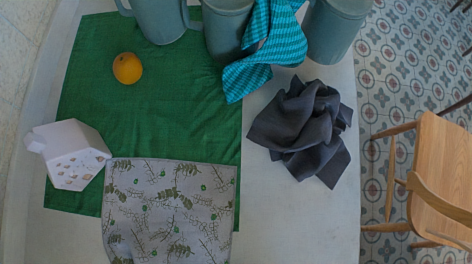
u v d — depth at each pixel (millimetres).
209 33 347
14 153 320
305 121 352
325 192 362
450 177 801
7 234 293
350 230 348
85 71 407
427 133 826
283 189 363
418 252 1137
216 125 384
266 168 370
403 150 1275
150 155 372
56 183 287
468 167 806
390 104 1340
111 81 402
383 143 1284
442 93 1366
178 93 396
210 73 404
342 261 337
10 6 285
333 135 369
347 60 415
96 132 367
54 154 260
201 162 370
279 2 282
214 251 341
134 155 372
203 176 364
